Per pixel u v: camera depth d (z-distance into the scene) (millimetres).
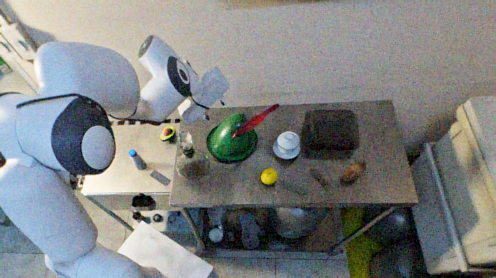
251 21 893
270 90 1162
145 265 927
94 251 556
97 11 884
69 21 920
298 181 982
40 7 881
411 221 1433
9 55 1013
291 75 1085
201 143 1097
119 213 2097
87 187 1208
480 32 893
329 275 1747
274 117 1108
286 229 1487
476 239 955
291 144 963
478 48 945
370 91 1143
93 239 480
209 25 911
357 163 922
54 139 323
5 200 342
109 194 1186
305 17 873
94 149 346
